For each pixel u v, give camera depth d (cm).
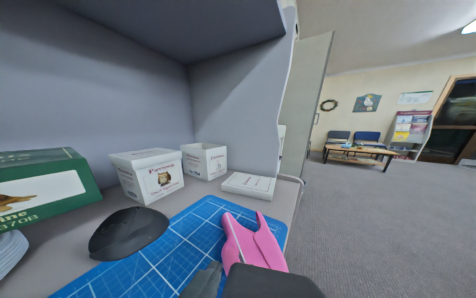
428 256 69.7
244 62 39.7
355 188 146.0
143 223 20.5
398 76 253.7
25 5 22.8
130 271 16.4
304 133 123.5
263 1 24.0
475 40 178.9
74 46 27.9
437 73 230.3
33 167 13.5
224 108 48.3
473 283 57.9
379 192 137.9
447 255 70.5
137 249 18.7
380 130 288.3
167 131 49.8
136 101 39.4
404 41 183.7
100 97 32.8
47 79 26.0
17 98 23.8
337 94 308.3
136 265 17.1
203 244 20.3
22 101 24.2
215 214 27.1
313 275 59.8
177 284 15.2
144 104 41.4
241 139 48.4
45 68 25.6
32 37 23.8
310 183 156.6
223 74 44.5
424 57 224.0
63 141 29.2
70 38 27.3
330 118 328.6
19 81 23.6
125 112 37.6
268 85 38.0
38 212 14.3
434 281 58.3
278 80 36.3
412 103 254.3
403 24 153.7
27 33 23.4
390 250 72.7
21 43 23.1
